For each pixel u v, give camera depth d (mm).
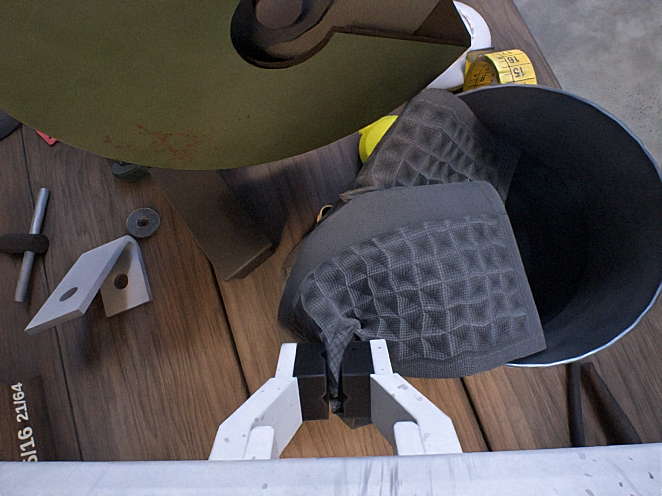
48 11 80
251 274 271
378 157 127
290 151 188
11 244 291
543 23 1181
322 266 120
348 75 142
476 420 234
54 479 65
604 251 141
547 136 146
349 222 119
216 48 107
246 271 247
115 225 296
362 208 119
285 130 166
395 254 111
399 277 110
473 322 110
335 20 135
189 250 282
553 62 1156
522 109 137
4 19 78
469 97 130
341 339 108
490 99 132
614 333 111
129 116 122
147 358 274
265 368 259
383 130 258
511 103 134
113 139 131
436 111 126
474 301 112
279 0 107
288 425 99
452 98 126
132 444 266
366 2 132
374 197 119
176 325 275
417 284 109
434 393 238
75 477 66
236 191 283
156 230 283
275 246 271
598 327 119
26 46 86
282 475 64
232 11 97
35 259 304
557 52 1159
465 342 109
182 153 153
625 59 1120
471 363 108
